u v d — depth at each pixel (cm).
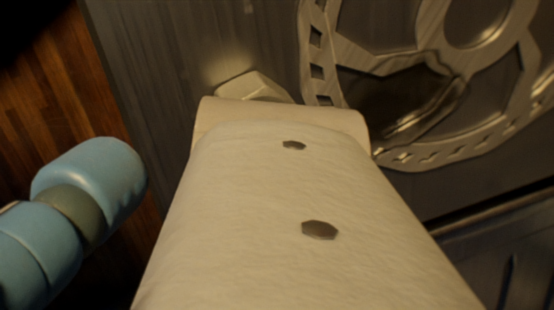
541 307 37.9
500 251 32.2
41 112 114.7
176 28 16.5
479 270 32.7
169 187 20.0
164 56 16.9
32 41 105.4
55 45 107.2
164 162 19.3
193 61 17.3
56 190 10.9
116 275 149.2
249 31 17.2
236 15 16.8
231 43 17.3
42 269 9.2
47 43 106.5
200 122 5.6
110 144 12.7
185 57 17.1
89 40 108.5
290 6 17.1
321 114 5.9
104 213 11.3
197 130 5.5
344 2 17.6
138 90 17.3
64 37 106.7
